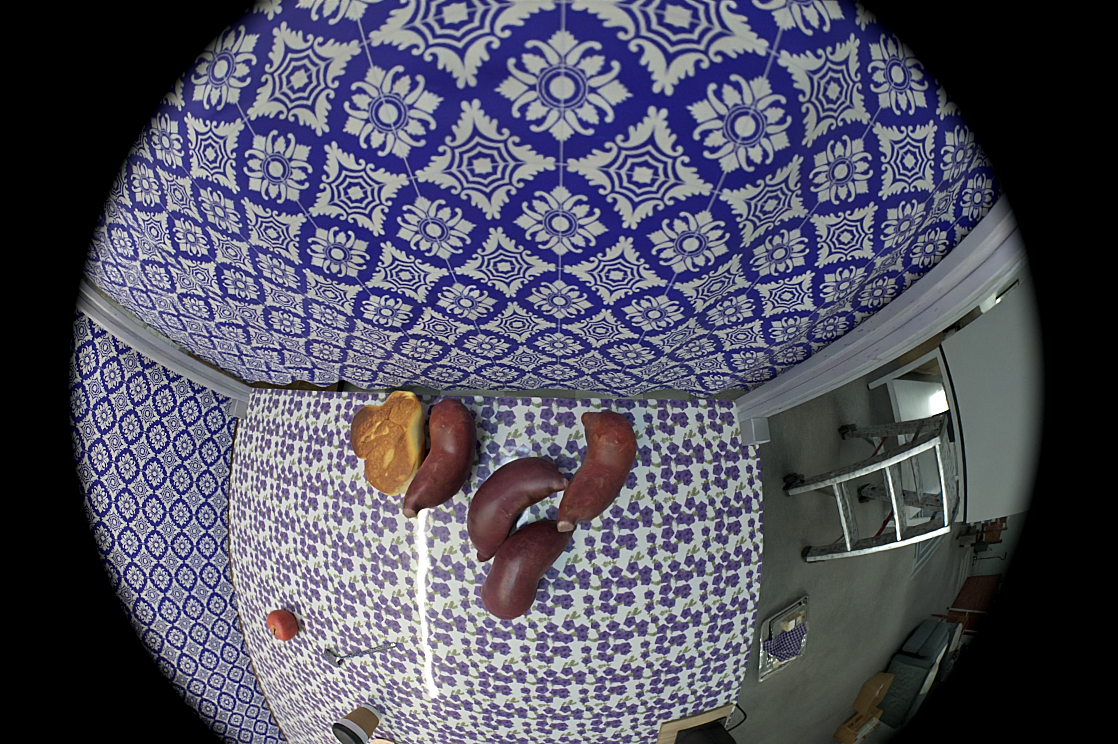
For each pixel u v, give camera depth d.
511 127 0.088
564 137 0.092
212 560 0.223
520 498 0.310
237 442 0.376
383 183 0.106
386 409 0.365
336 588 0.303
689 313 0.207
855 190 0.074
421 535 0.348
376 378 0.383
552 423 0.406
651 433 0.401
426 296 0.205
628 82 0.062
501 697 0.255
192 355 0.340
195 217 0.060
